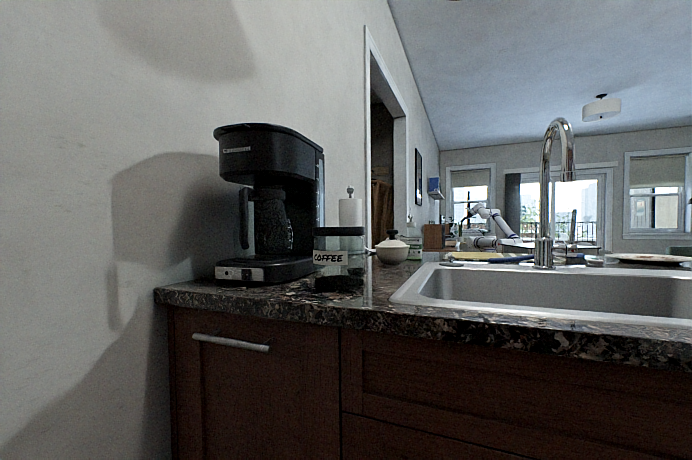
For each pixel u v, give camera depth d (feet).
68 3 1.529
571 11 8.218
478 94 13.417
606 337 1.050
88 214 1.611
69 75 1.533
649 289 2.148
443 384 1.373
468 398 1.334
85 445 1.600
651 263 2.760
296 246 2.487
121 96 1.765
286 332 1.665
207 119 2.355
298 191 2.463
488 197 22.878
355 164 5.539
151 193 1.935
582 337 1.076
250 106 2.827
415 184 12.120
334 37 4.642
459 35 9.207
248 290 1.834
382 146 11.018
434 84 12.411
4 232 1.317
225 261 2.139
